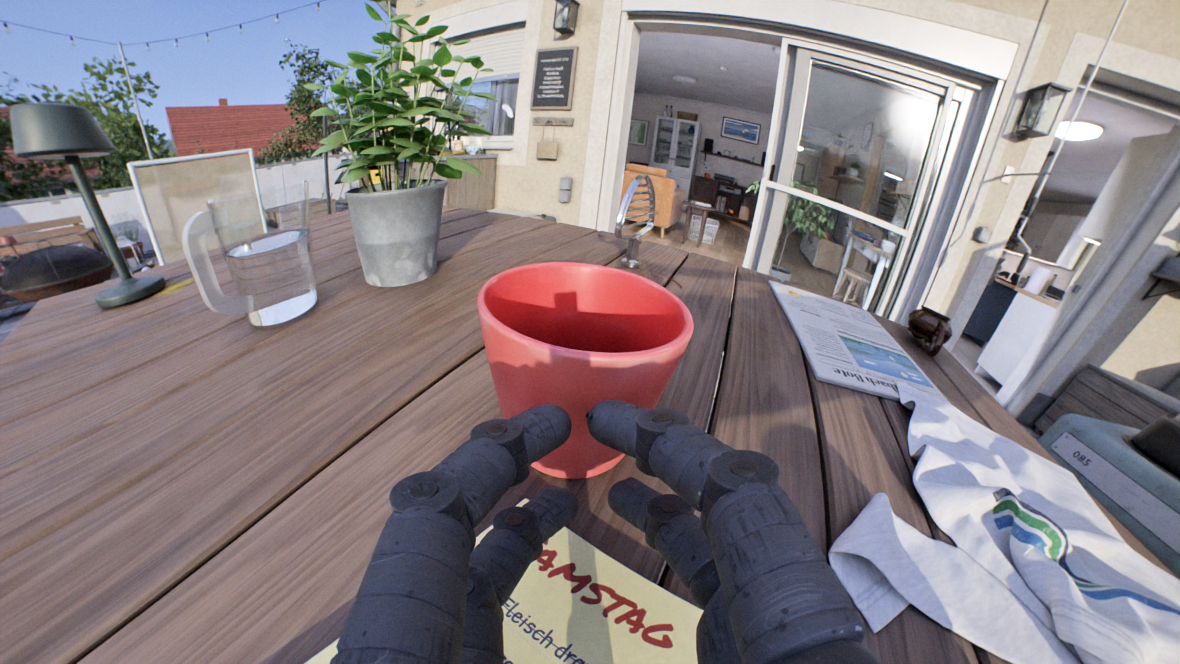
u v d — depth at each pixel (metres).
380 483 0.163
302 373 0.229
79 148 0.172
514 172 2.464
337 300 0.347
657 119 6.083
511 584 0.086
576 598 0.120
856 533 0.136
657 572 0.142
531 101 2.123
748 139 5.783
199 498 0.113
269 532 0.115
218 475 0.129
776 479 0.064
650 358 0.134
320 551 0.117
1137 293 0.748
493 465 0.086
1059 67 0.655
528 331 0.218
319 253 0.497
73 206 1.650
